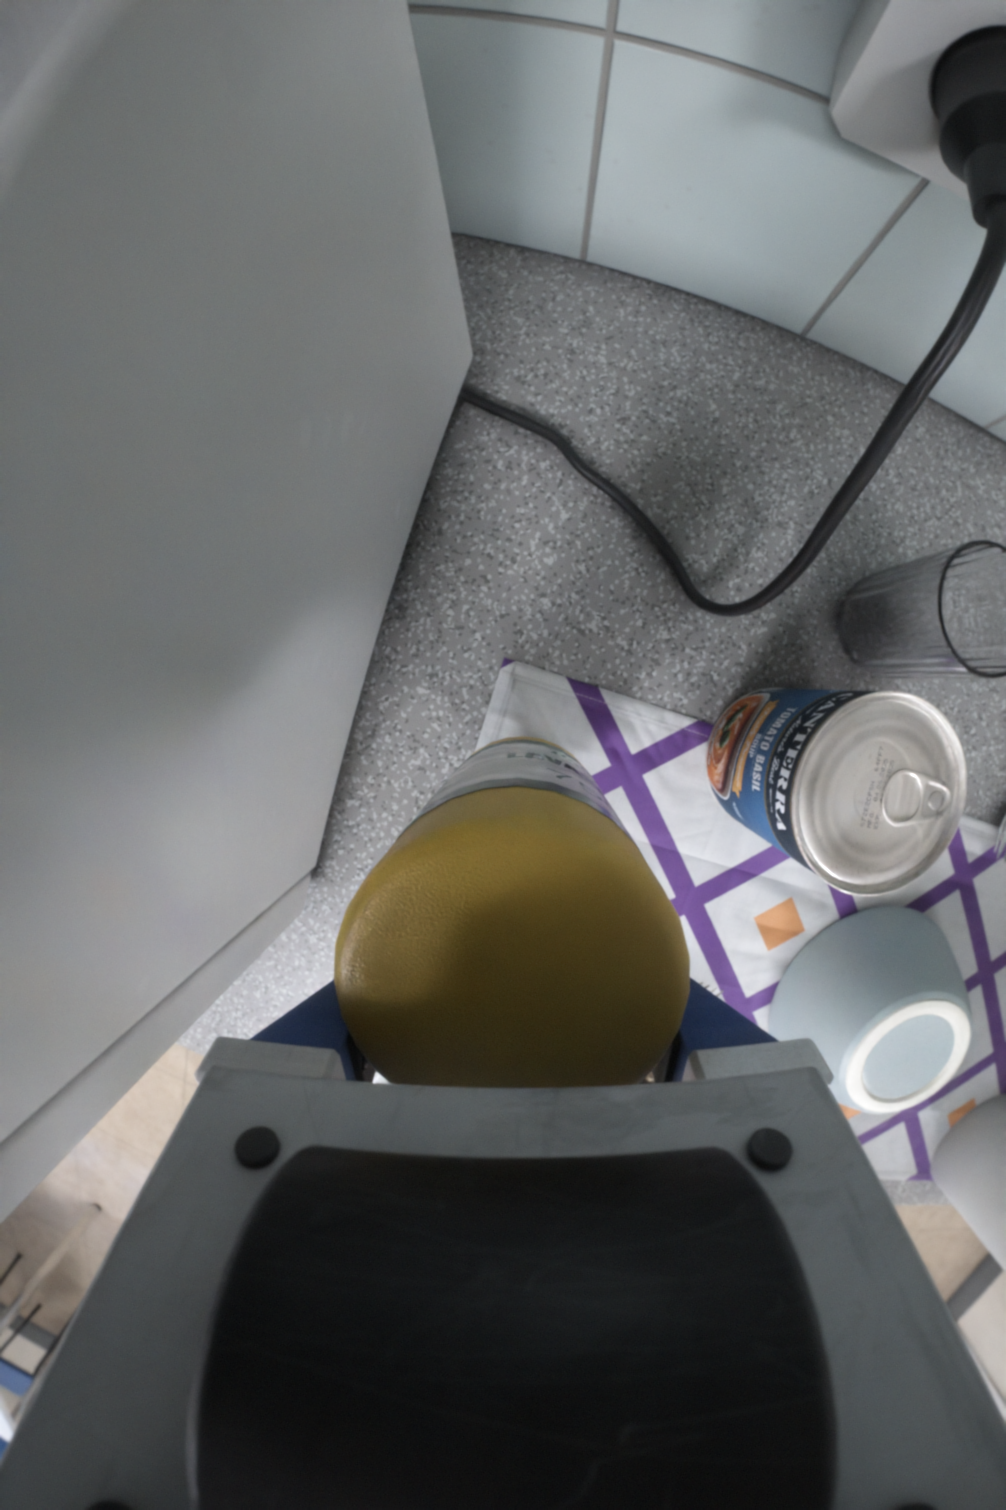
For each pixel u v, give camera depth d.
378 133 0.107
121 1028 0.135
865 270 0.211
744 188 0.192
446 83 0.171
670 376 0.289
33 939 0.094
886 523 0.294
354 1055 0.101
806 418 0.289
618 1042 0.096
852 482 0.152
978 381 0.246
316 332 0.129
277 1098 0.068
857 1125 0.334
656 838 0.316
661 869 0.317
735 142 0.168
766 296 0.260
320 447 0.160
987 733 0.304
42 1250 1.515
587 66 0.150
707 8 0.112
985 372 0.236
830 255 0.212
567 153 0.201
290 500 0.155
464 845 0.093
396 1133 0.064
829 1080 0.083
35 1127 0.099
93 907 0.114
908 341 0.245
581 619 0.306
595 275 0.284
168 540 0.108
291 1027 0.101
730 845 0.315
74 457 0.074
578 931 0.094
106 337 0.069
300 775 0.242
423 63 0.160
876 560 0.296
